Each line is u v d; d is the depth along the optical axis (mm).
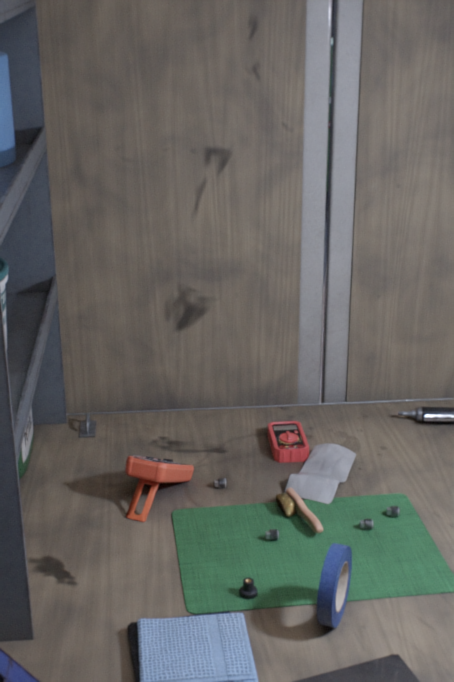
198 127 2113
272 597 1637
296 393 2367
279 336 2309
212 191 2168
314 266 2256
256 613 1601
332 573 1507
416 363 2361
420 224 2232
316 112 2125
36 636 1552
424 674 1462
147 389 2334
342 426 2230
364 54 2082
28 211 2067
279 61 2075
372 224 2223
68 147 2108
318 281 2270
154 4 2014
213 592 1651
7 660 1352
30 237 2088
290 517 1860
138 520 1864
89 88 2066
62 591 1661
